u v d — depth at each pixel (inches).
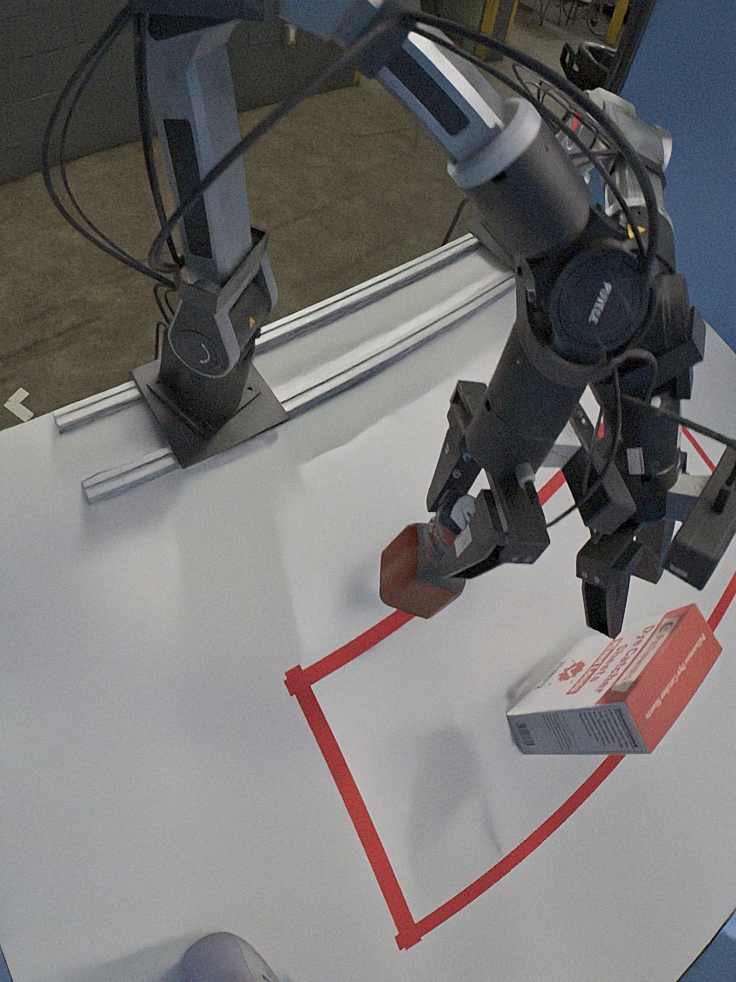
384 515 15.74
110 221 84.95
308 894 8.30
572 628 10.08
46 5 75.00
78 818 11.94
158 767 12.55
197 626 15.29
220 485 18.37
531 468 7.59
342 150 86.49
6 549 18.66
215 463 18.99
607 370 5.78
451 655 11.73
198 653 14.69
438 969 4.79
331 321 21.80
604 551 6.35
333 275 67.57
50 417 22.03
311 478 17.53
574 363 6.23
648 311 4.75
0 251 85.65
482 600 12.41
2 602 17.35
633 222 4.20
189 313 14.77
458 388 11.16
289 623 14.47
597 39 117.59
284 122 96.09
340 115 94.89
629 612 9.09
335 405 19.14
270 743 12.10
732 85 8.26
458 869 6.84
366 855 8.51
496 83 96.94
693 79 10.46
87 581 17.23
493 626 11.66
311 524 16.43
